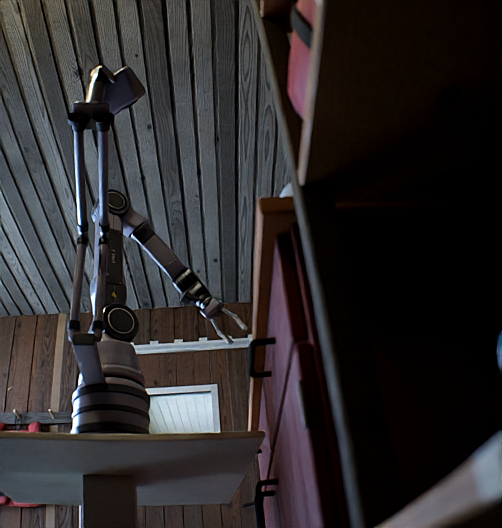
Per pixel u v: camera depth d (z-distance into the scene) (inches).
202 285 54.59
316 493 18.43
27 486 40.85
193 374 123.56
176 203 101.68
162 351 125.90
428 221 25.97
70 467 36.18
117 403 40.78
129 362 44.55
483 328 22.36
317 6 16.68
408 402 20.35
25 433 30.85
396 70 18.46
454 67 18.43
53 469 36.53
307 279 23.80
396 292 23.45
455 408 20.15
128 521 36.28
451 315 22.76
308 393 20.68
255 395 42.43
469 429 19.59
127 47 73.82
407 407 20.22
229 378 123.15
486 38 17.38
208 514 104.19
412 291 23.49
